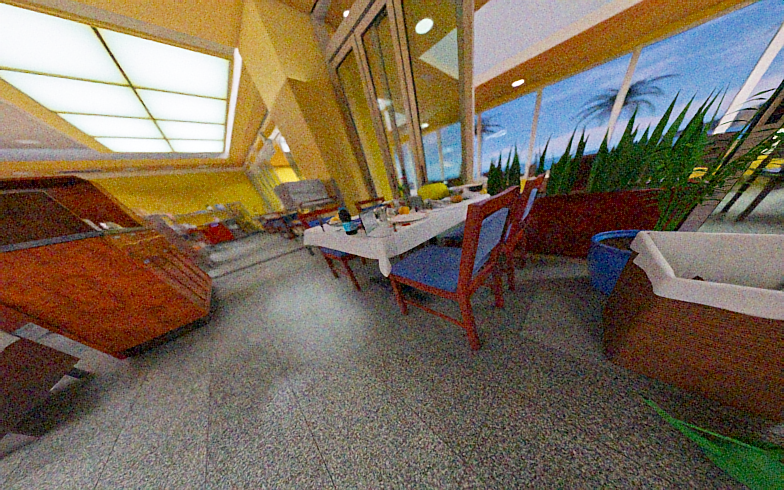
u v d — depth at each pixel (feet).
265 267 8.336
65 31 4.664
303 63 5.169
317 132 5.847
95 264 3.251
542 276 4.076
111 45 5.203
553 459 1.570
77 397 3.096
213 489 1.755
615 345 2.082
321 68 5.510
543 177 3.271
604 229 3.994
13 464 2.272
